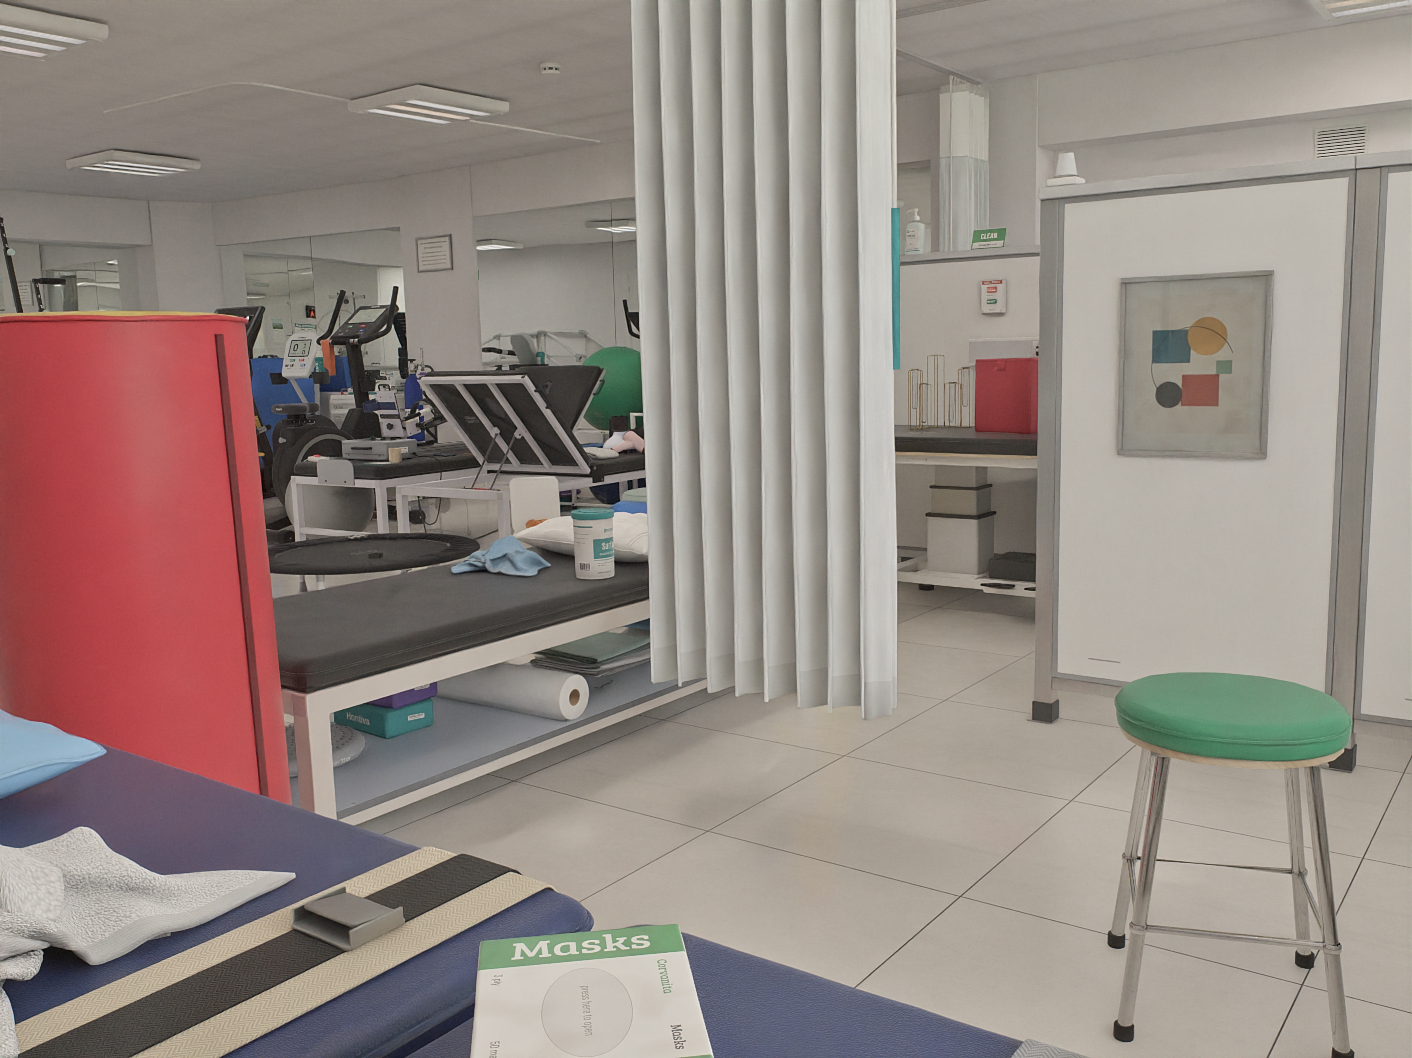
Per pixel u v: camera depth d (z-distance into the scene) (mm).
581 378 7670
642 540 3323
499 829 2739
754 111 2501
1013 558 4748
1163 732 1791
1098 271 3162
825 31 2393
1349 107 5755
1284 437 2951
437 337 9627
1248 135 6247
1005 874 2438
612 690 3391
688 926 2252
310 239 10380
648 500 2801
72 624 1938
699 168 2617
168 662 1989
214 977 703
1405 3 5146
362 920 743
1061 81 6523
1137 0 5237
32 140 7771
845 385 2502
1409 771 2956
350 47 5681
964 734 3326
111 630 1948
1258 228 2925
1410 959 2065
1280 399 2945
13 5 4894
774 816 2774
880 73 2376
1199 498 3086
